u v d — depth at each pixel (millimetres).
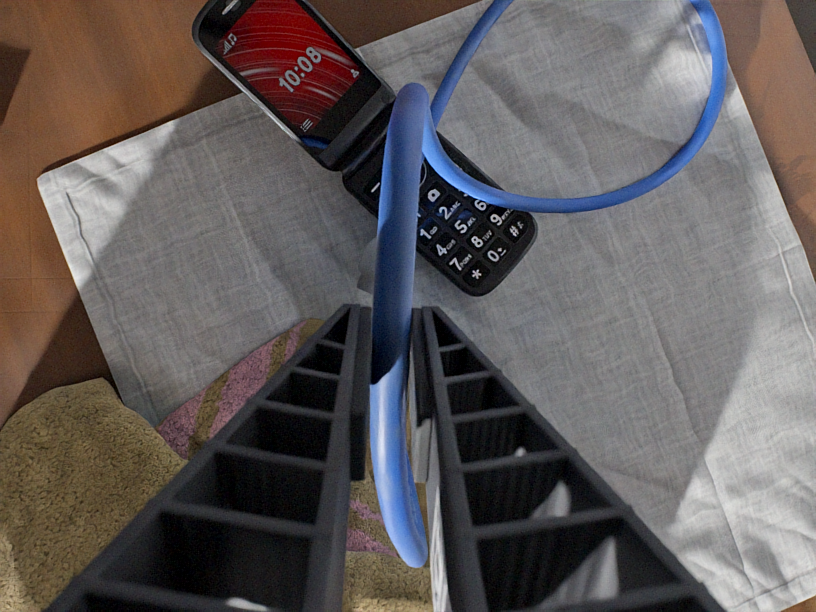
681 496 271
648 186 264
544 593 58
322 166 256
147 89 265
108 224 264
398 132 102
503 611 58
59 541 217
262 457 62
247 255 265
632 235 270
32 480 224
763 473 272
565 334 268
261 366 258
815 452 273
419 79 267
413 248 97
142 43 265
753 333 272
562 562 57
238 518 53
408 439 254
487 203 259
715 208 271
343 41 245
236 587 57
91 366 265
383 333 96
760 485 272
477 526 65
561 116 269
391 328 95
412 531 133
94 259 264
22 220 264
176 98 266
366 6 268
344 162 253
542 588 58
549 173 269
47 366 265
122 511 219
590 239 270
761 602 272
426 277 268
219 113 265
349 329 95
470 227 259
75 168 264
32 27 264
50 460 227
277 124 249
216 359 266
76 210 264
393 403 102
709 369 271
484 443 73
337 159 256
